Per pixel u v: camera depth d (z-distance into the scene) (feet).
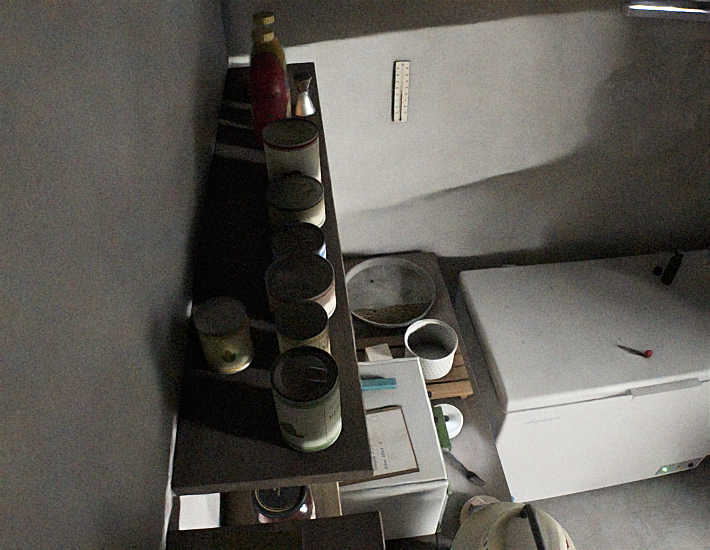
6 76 1.064
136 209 1.955
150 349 1.986
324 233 3.131
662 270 6.546
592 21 5.099
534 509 2.903
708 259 6.803
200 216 3.164
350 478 2.122
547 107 5.729
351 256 6.851
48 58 1.270
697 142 6.259
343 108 5.474
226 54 4.822
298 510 2.556
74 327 1.347
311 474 2.082
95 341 1.477
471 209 6.574
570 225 6.951
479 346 6.072
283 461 2.121
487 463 4.785
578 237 7.116
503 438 5.789
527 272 6.619
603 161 6.307
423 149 5.920
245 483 2.056
